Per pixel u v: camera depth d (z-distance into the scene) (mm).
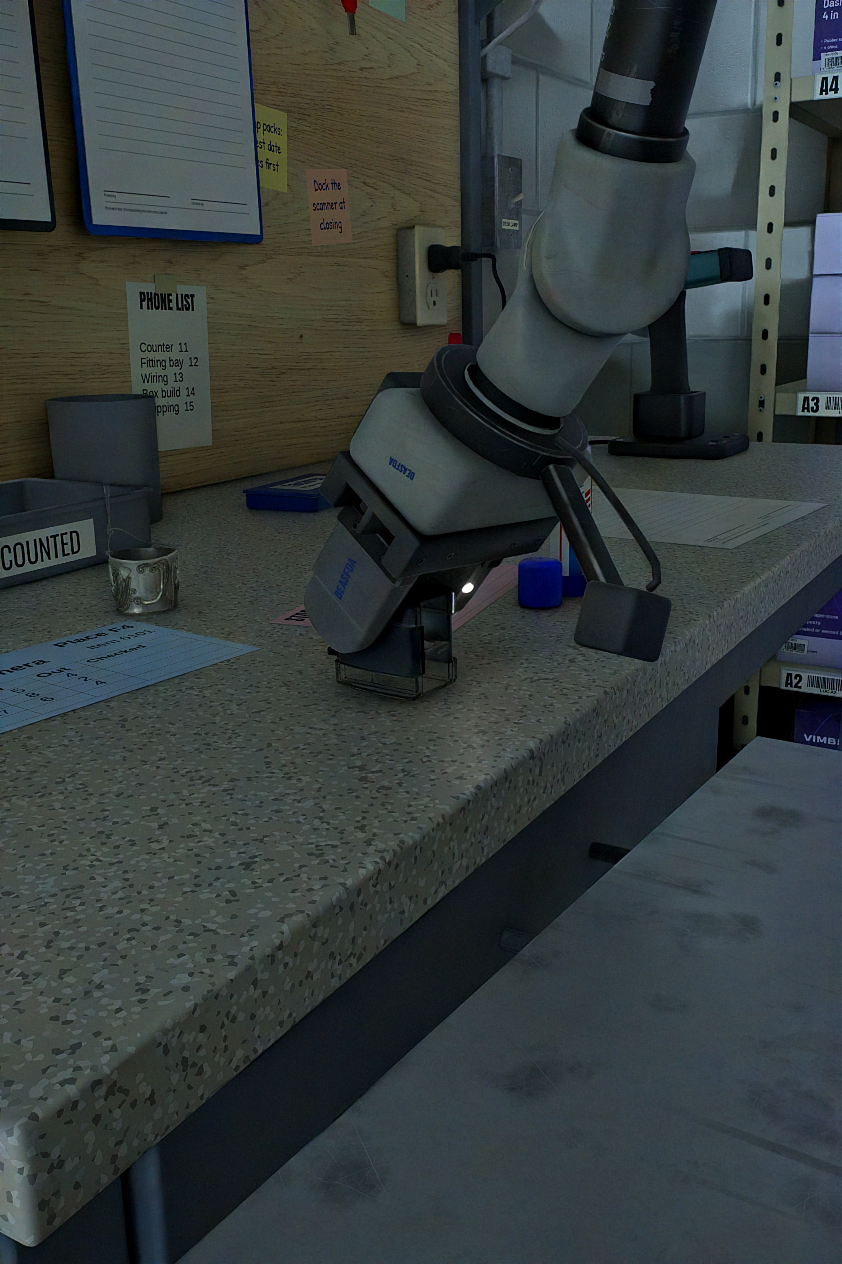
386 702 508
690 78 380
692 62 376
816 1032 293
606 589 417
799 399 1768
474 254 1376
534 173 1762
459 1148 255
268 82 1159
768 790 439
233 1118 349
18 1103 253
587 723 499
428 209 1441
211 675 551
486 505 452
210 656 580
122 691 529
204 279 1112
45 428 969
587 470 433
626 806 621
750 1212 235
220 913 332
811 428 2180
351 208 1303
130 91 968
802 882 369
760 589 723
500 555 499
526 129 1724
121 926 326
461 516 445
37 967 306
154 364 1067
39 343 953
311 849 371
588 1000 309
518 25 1482
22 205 886
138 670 559
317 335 1275
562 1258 225
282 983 324
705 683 722
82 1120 262
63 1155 258
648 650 418
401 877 375
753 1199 238
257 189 1119
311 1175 248
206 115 1048
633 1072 279
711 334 2290
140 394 975
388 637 503
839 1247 226
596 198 394
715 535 852
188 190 1037
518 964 326
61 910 336
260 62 1145
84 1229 310
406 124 1378
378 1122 264
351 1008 400
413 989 438
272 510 1005
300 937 329
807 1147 253
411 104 1382
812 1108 265
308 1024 378
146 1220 326
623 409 2179
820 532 861
